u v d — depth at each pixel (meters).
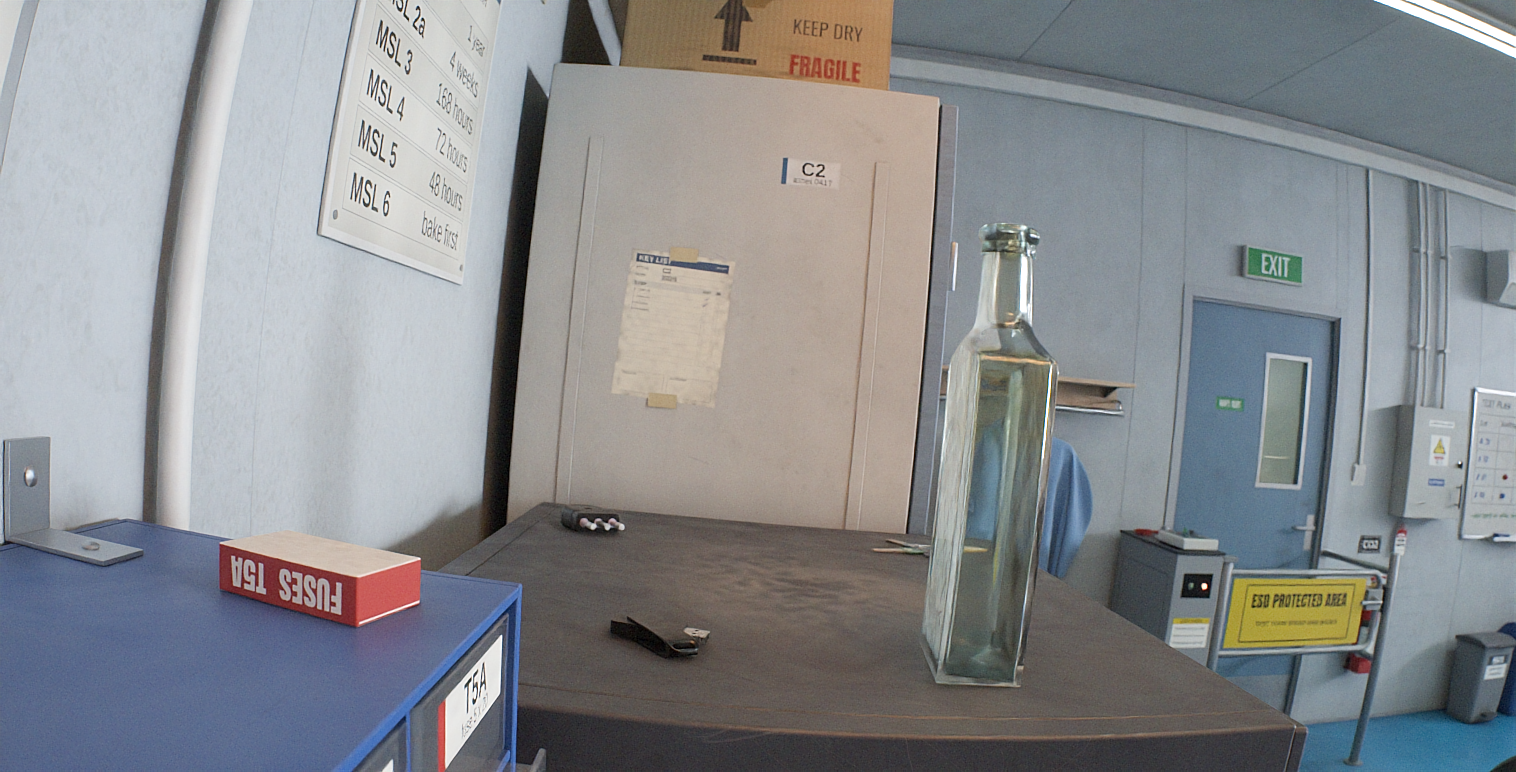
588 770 0.366
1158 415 3.973
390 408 0.669
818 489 0.968
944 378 3.939
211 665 0.191
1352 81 3.326
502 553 0.662
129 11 0.290
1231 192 3.982
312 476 0.533
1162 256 3.975
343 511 0.587
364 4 0.514
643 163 0.966
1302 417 4.041
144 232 0.331
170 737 0.148
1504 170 3.822
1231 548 4.014
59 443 0.283
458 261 0.797
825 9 1.122
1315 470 4.022
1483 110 3.170
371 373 0.624
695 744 0.366
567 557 0.676
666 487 0.966
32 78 0.241
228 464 0.424
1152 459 3.972
